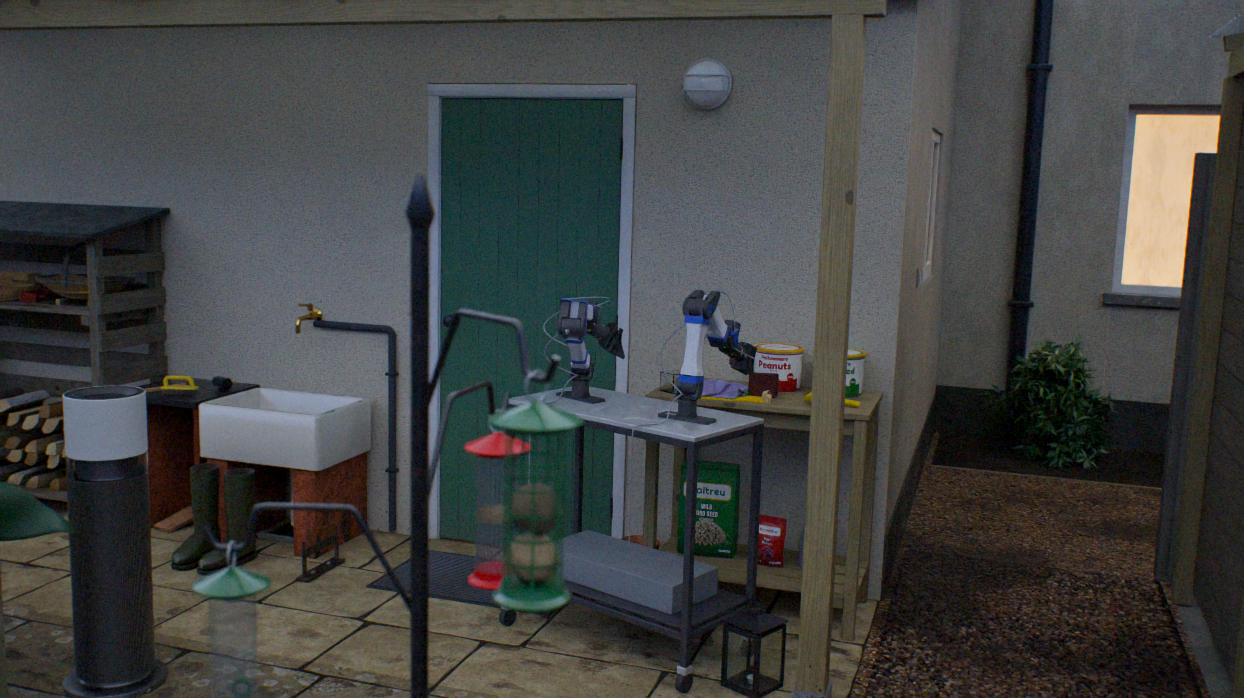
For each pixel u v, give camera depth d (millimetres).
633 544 4307
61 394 5889
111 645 3654
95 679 3654
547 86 4849
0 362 6006
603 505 5038
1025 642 4308
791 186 4593
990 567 5125
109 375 5290
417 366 1530
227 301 5509
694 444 3679
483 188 5020
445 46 4982
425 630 1589
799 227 4604
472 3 3685
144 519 3678
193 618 4311
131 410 3587
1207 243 4575
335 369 5369
